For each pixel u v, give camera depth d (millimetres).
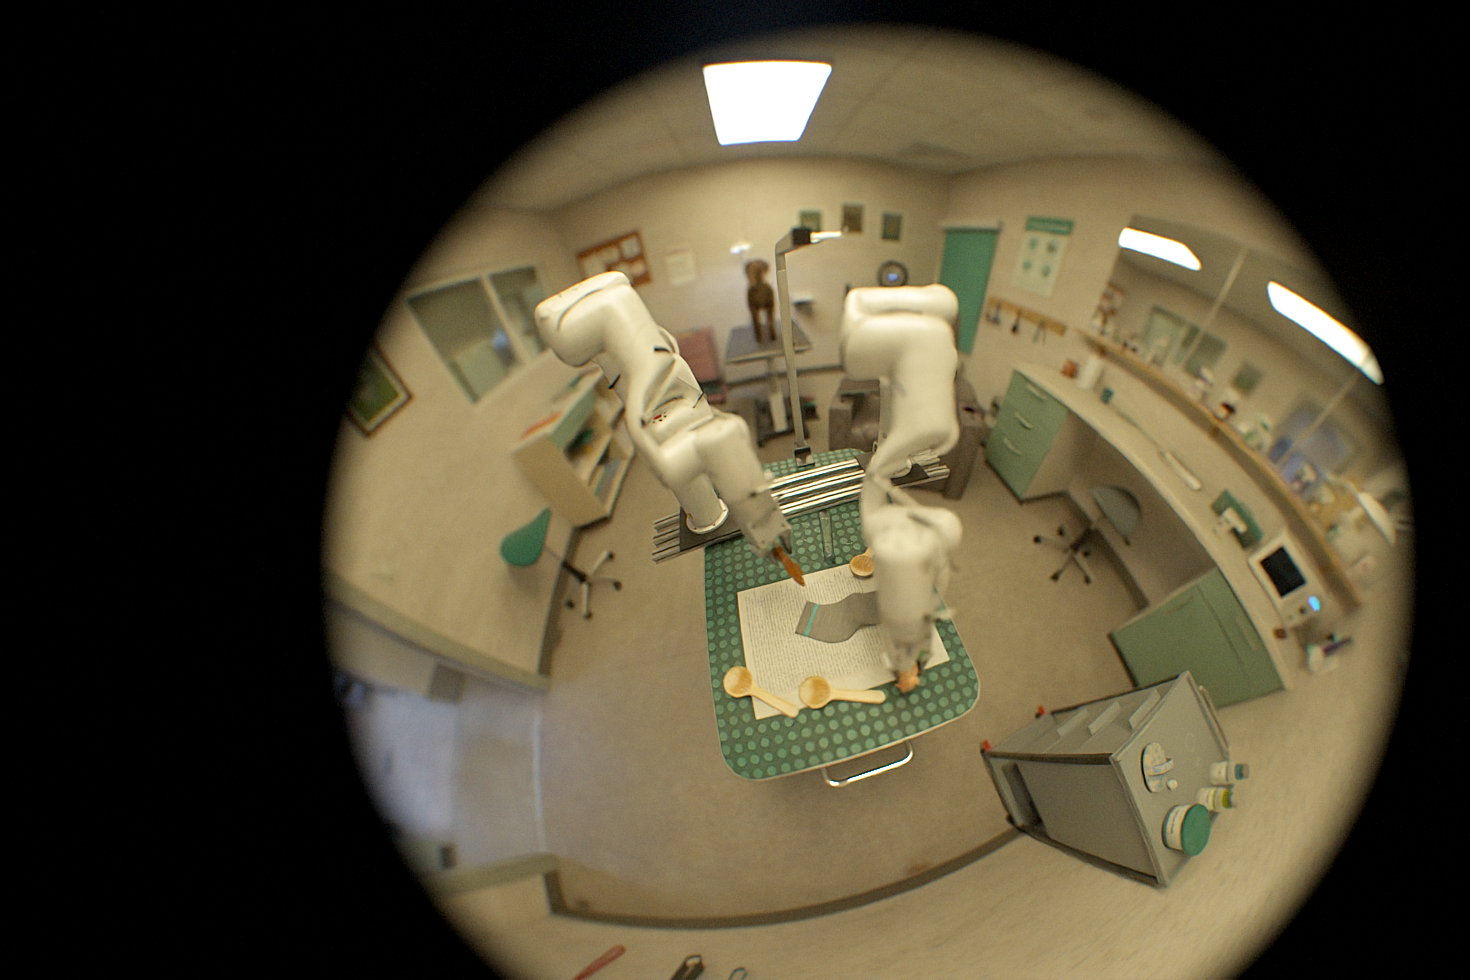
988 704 1255
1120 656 1358
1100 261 927
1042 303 1493
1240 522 721
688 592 1498
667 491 1947
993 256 1625
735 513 402
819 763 463
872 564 685
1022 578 1655
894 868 851
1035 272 1381
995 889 579
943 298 301
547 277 886
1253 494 703
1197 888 184
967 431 1541
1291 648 461
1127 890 312
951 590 1589
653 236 1257
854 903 715
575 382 1484
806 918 648
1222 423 746
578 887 547
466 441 628
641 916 565
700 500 620
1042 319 1530
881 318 265
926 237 1980
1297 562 450
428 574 446
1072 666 1355
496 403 792
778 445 2266
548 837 639
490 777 678
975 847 894
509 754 801
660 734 1077
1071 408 1241
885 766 493
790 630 601
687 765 1021
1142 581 1510
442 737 642
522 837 576
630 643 1301
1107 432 1088
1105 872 415
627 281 251
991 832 928
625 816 829
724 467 340
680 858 779
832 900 760
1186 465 1029
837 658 575
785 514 746
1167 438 1091
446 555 550
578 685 1126
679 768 1007
